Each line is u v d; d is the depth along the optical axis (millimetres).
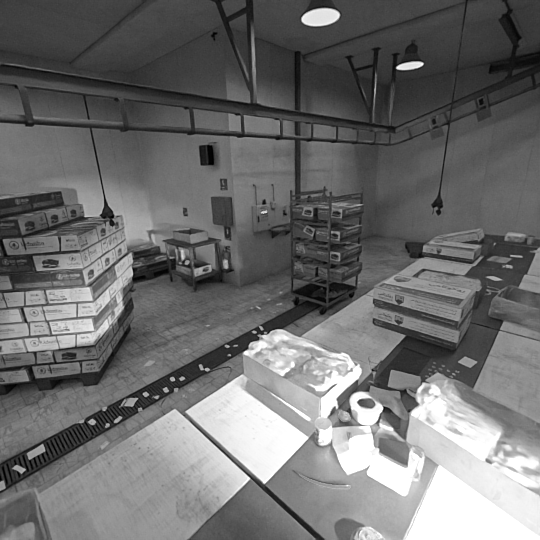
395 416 1558
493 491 1150
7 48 4931
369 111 5586
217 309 4809
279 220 6102
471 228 7553
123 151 6636
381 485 1247
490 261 3942
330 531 1096
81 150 6073
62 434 2606
